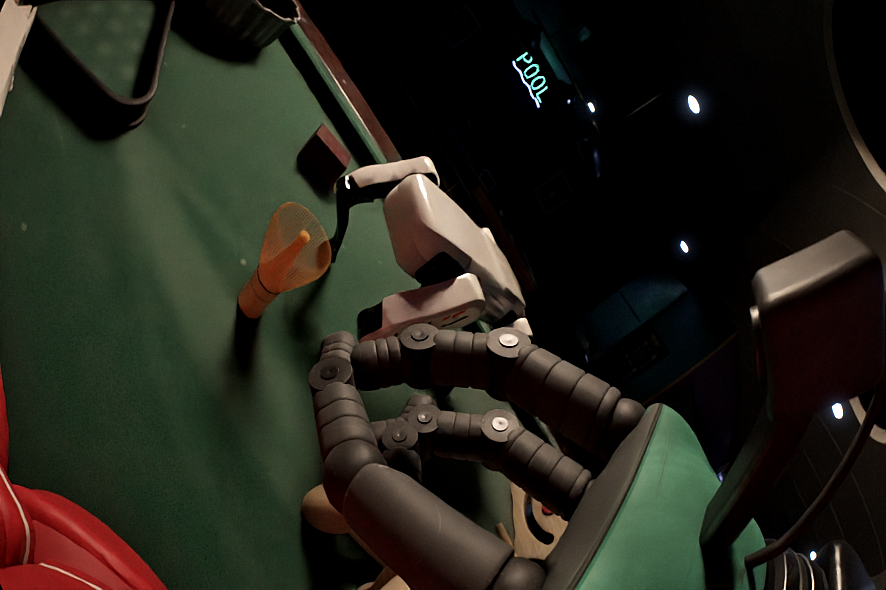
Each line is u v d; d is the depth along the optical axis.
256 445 0.231
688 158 2.509
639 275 4.652
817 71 0.479
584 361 4.380
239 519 0.184
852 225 0.573
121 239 0.168
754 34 0.846
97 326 0.131
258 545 0.186
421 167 0.360
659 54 2.041
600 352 4.189
